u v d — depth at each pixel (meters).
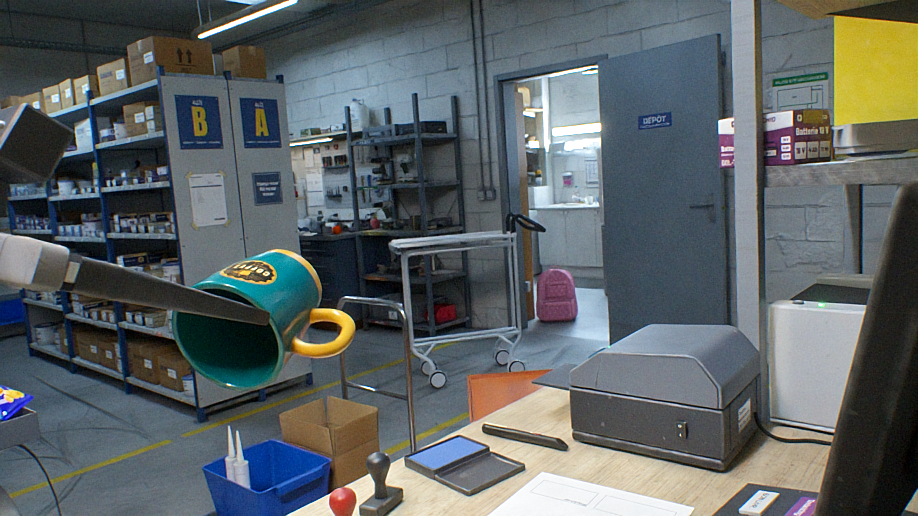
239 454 2.301
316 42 6.699
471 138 5.552
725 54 4.136
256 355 0.514
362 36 6.249
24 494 3.087
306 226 6.839
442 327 5.535
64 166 5.831
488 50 5.318
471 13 5.358
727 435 0.896
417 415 3.763
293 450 2.473
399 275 5.781
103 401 4.430
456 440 1.034
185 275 3.789
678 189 4.240
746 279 1.078
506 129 5.372
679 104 4.157
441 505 0.862
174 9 7.212
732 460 0.932
